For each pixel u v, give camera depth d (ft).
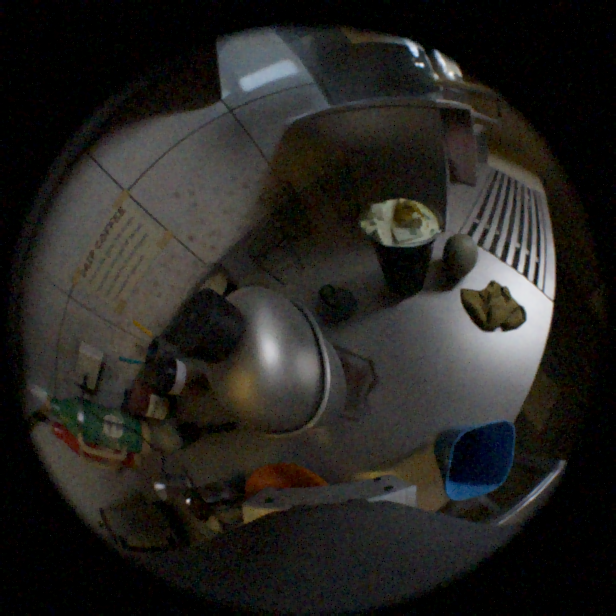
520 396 0.405
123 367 1.129
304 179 1.268
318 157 1.107
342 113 0.601
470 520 1.051
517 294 0.561
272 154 0.998
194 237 1.074
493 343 0.570
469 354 0.614
